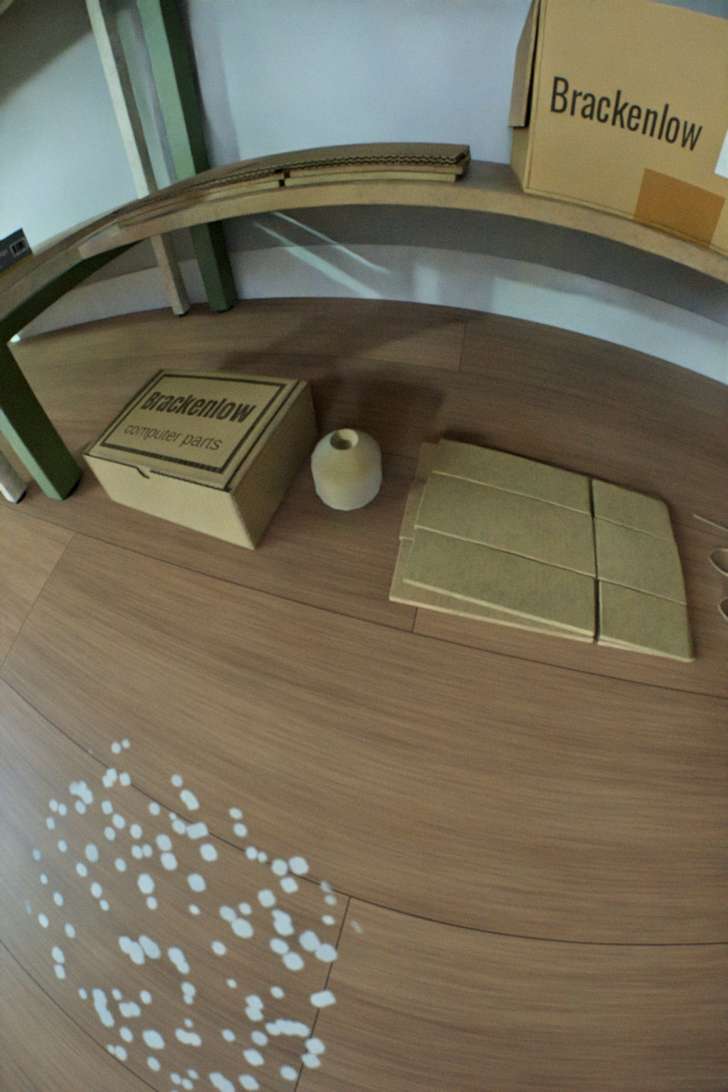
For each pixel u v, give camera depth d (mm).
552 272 545
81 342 796
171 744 278
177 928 202
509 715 277
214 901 215
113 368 659
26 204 614
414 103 413
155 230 333
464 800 247
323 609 338
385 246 608
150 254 710
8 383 318
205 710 294
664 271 459
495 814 239
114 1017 159
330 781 261
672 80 137
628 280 500
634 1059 127
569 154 210
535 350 562
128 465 355
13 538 424
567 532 349
